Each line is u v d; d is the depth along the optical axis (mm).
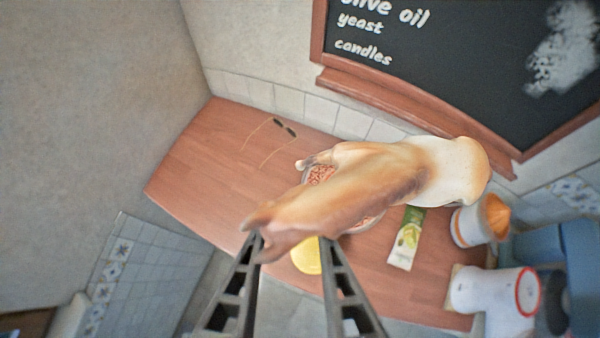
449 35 227
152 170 577
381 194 67
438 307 399
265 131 645
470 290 343
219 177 573
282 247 65
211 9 380
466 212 444
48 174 227
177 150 613
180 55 490
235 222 517
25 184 179
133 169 491
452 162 99
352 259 478
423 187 96
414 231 483
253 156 605
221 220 518
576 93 135
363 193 67
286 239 64
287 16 350
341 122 572
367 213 64
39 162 202
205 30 451
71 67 210
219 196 548
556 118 186
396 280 448
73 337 245
